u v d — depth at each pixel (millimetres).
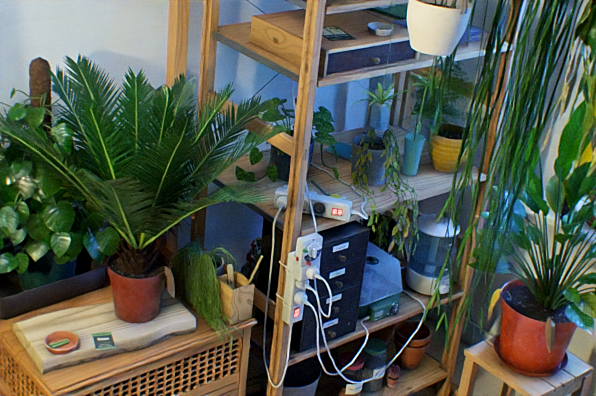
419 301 3421
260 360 3637
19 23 2758
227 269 2863
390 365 3560
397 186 3091
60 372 2580
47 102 2698
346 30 2825
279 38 2790
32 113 2627
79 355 2602
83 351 2605
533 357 2868
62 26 2845
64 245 2641
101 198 2526
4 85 2805
